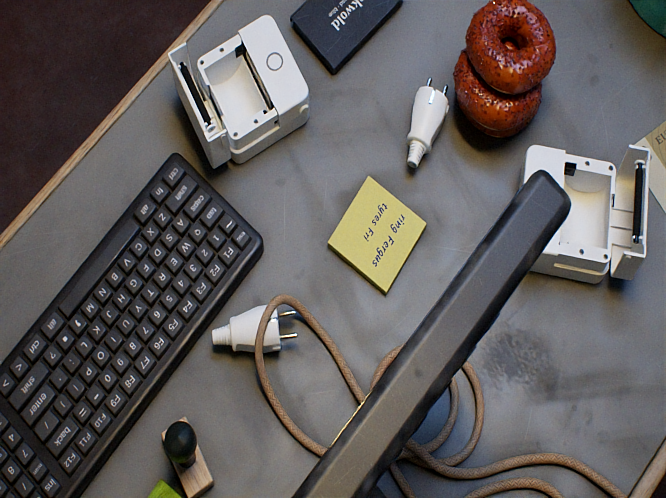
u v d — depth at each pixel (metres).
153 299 1.048
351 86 1.152
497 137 1.123
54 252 1.090
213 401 1.038
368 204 1.096
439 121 1.104
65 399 1.016
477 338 0.641
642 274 1.080
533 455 1.011
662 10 1.139
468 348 0.637
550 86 1.151
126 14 2.268
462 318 0.639
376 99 1.147
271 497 1.007
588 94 1.148
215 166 1.091
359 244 1.082
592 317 1.065
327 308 1.069
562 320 1.064
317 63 1.162
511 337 1.058
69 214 1.104
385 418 0.619
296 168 1.120
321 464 0.611
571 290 1.074
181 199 1.085
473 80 1.079
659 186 1.111
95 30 2.256
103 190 1.113
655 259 1.085
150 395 1.026
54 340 1.044
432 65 1.160
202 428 1.029
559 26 1.176
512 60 1.049
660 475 1.014
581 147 1.127
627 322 1.063
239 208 1.105
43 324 1.045
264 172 1.119
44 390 1.020
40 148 2.165
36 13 2.270
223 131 1.053
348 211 1.094
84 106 2.196
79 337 1.043
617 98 1.146
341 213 1.103
